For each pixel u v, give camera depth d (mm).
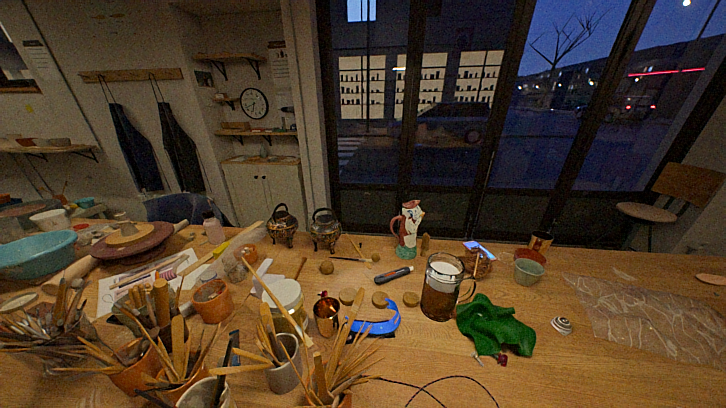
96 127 2215
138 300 694
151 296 690
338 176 2305
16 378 591
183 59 1826
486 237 2392
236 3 1701
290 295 604
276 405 530
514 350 635
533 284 854
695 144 1758
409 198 2326
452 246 1077
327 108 2010
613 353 623
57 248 910
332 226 991
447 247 1071
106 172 2450
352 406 526
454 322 716
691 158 1778
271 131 2073
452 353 630
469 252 879
